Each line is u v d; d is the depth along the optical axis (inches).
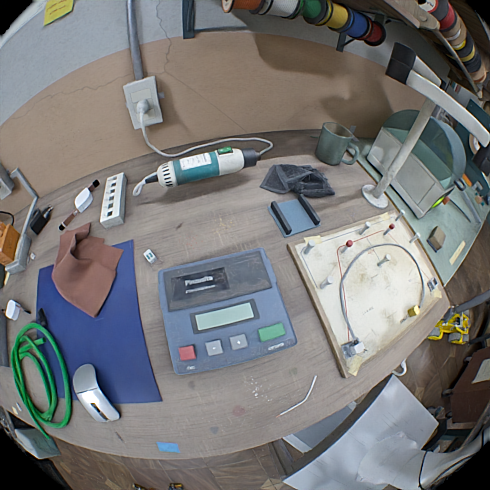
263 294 9.19
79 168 15.49
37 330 7.36
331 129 17.62
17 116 6.32
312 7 6.03
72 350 7.57
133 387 7.34
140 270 11.40
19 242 9.44
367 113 22.61
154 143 17.81
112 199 13.66
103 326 8.98
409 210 17.80
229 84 15.36
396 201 18.32
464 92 18.23
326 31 11.61
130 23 6.61
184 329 8.00
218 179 16.12
